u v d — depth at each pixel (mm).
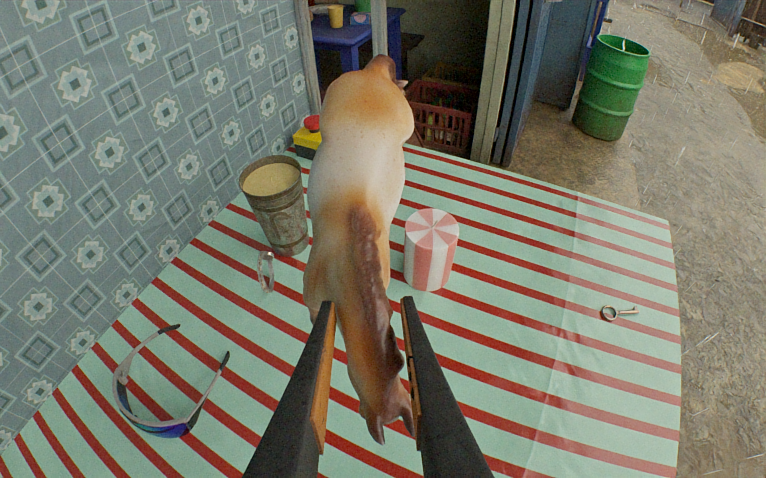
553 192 627
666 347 381
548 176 1822
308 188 182
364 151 168
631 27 4278
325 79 2824
